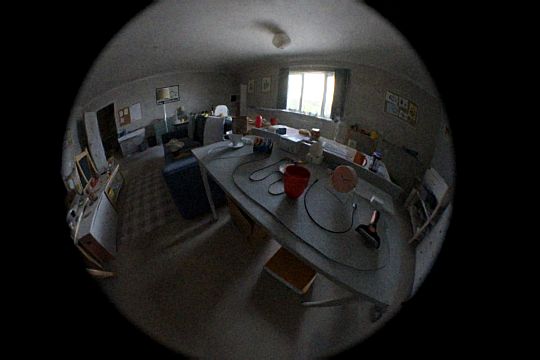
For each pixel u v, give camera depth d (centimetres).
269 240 97.2
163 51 110.1
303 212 34.9
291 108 317.6
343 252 21.8
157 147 298.3
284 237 27.7
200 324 27.7
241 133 69.1
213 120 114.9
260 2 41.9
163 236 84.3
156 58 123.1
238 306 46.9
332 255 21.8
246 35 129.8
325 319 30.3
